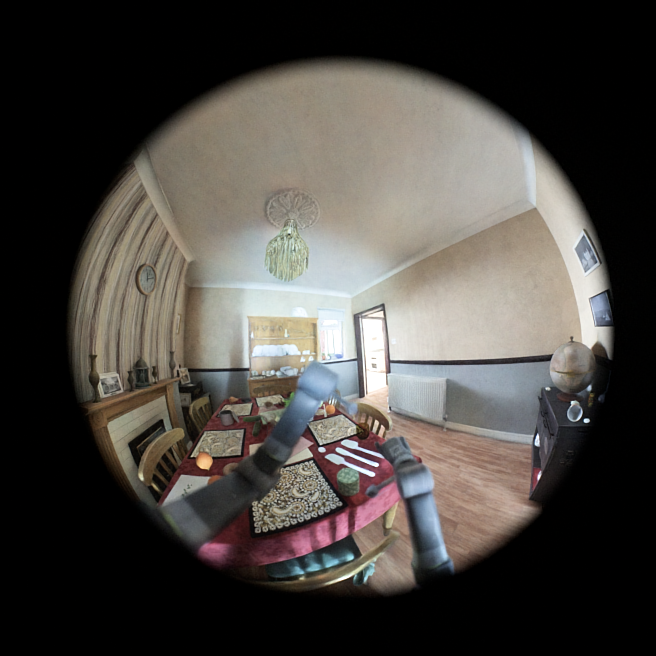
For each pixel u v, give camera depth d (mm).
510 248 828
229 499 107
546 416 351
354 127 406
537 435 427
